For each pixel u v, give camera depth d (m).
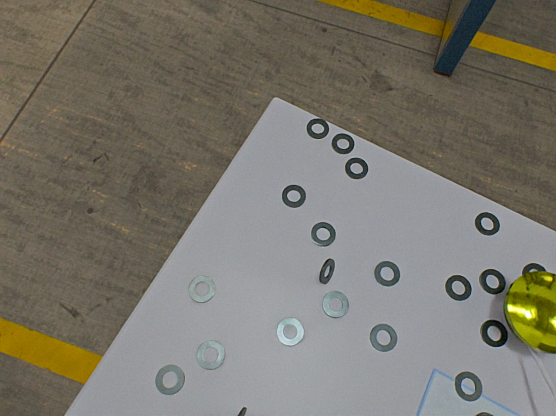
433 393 0.382
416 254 0.428
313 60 1.042
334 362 0.389
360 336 0.398
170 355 0.385
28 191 0.892
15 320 0.801
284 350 0.391
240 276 0.413
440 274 0.422
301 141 0.468
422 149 0.967
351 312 0.405
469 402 0.380
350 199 0.446
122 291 0.829
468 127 0.993
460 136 0.984
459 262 0.427
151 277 0.840
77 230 0.867
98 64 1.011
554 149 0.982
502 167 0.960
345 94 1.011
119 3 1.079
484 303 0.414
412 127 0.987
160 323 0.394
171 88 0.996
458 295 0.413
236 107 0.986
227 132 0.962
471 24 0.895
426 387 0.385
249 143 0.464
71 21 1.053
